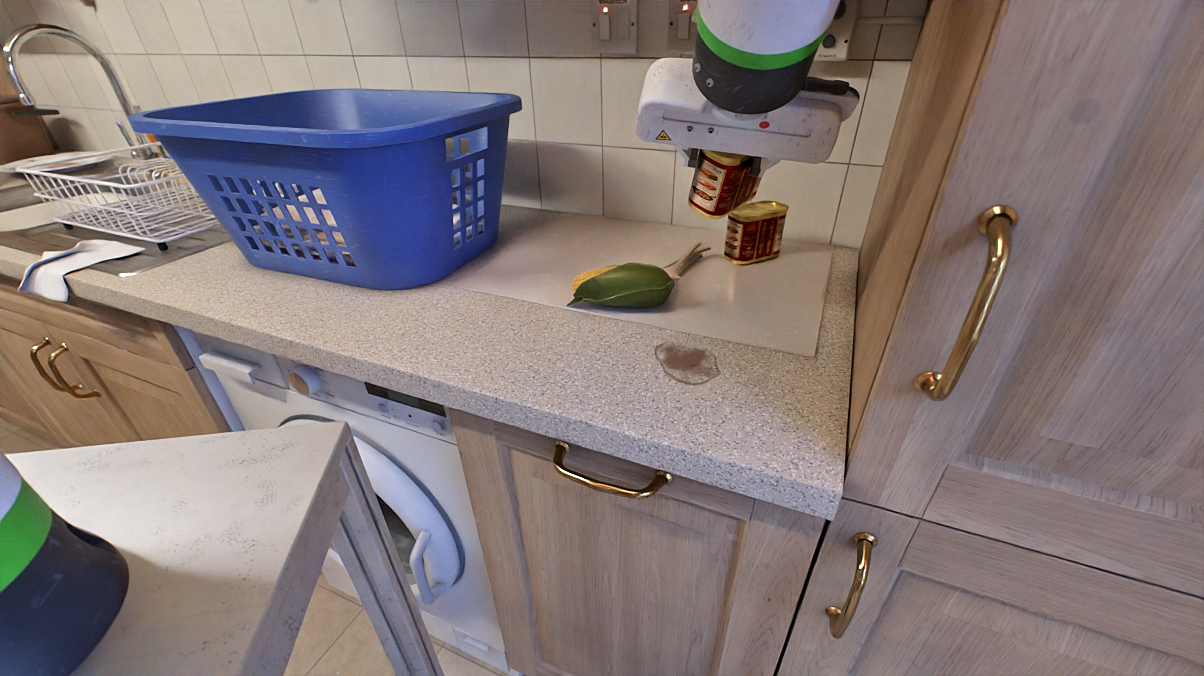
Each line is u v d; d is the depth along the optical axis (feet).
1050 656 1.602
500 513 2.479
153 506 1.327
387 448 2.828
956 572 1.579
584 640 2.811
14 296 3.680
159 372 3.277
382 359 2.079
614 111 3.164
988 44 0.994
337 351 2.136
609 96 3.130
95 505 1.333
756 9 1.137
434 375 1.979
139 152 4.572
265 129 2.090
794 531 1.763
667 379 1.932
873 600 1.779
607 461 1.971
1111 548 1.342
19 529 0.938
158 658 1.006
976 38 1.086
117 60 4.757
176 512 1.309
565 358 2.064
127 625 1.063
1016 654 1.652
